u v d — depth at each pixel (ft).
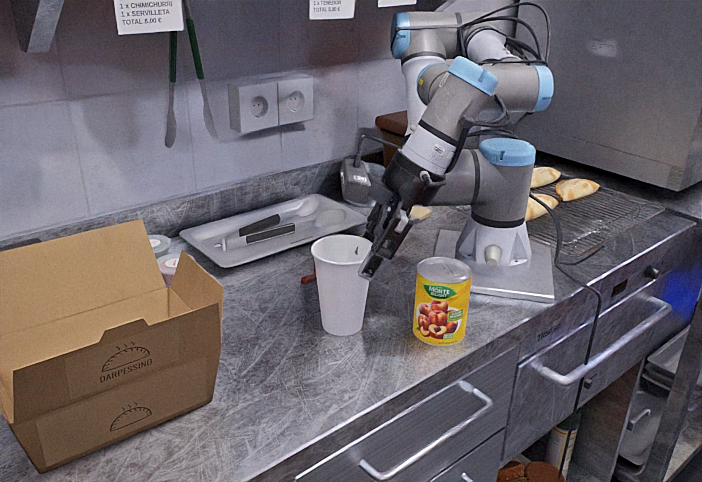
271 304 3.139
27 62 3.004
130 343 2.010
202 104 3.681
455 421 2.988
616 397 4.993
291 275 3.410
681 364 4.712
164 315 2.722
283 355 2.762
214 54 3.617
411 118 3.267
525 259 3.395
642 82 4.402
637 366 4.769
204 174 3.858
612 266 3.592
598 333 3.858
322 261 2.705
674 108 4.283
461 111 2.504
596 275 3.491
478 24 3.281
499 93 2.777
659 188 4.604
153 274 2.668
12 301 2.361
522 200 3.250
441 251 3.619
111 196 3.519
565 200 4.186
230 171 3.974
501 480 4.914
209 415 2.408
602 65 4.592
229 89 3.733
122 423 2.231
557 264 3.410
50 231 3.305
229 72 3.721
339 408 2.461
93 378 2.014
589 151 4.862
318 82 4.174
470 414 3.063
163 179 3.690
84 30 3.118
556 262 3.414
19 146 3.114
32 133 3.132
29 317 2.399
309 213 4.129
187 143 3.708
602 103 4.673
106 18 3.165
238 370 2.660
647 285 4.124
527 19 4.961
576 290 3.341
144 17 2.370
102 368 2.008
